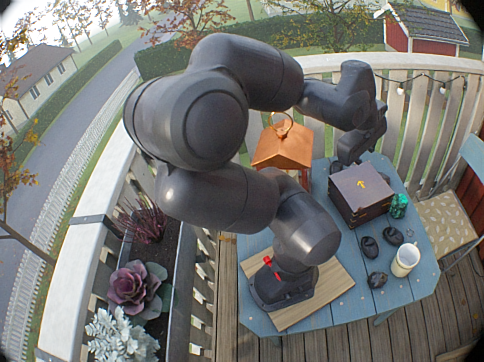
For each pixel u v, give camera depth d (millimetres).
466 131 1151
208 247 1542
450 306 1025
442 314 1018
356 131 662
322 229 447
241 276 836
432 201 1050
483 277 1019
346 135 656
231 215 368
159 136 245
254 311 743
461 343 823
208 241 1562
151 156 359
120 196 746
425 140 1177
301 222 464
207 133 240
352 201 808
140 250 669
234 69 304
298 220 469
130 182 853
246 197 377
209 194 338
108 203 651
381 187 813
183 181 323
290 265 611
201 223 362
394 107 1051
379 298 660
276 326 681
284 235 485
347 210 828
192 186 325
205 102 234
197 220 354
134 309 487
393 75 930
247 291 795
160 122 238
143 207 586
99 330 394
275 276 691
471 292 1005
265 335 681
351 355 1078
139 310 479
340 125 521
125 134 879
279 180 491
